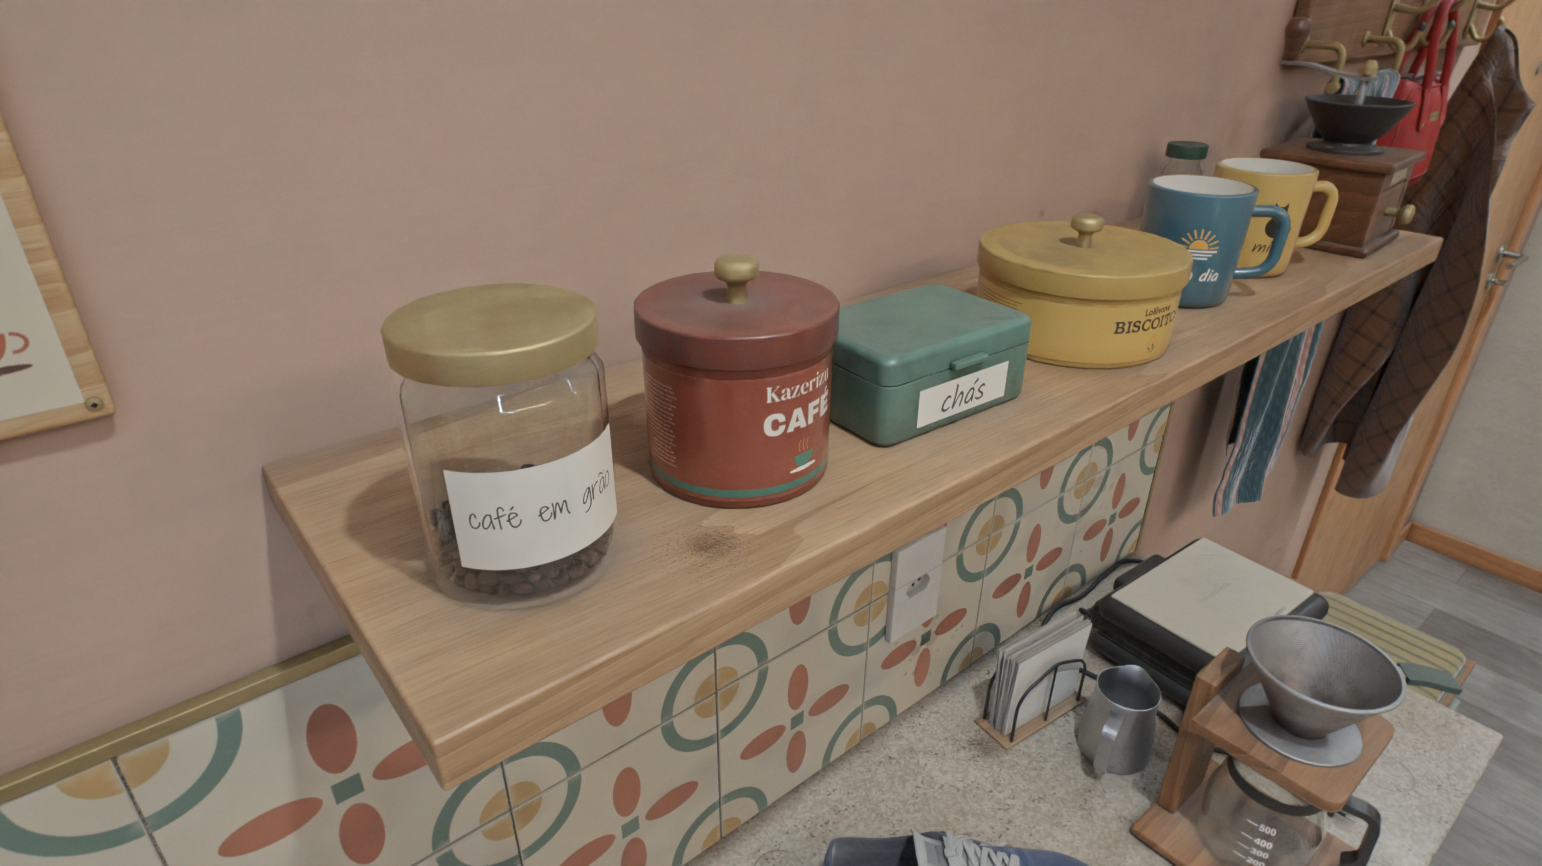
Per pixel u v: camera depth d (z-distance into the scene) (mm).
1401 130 1243
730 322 401
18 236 358
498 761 319
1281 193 734
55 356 381
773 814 904
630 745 731
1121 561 1294
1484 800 1983
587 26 493
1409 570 2760
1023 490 1019
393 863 613
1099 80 833
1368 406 1611
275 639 507
